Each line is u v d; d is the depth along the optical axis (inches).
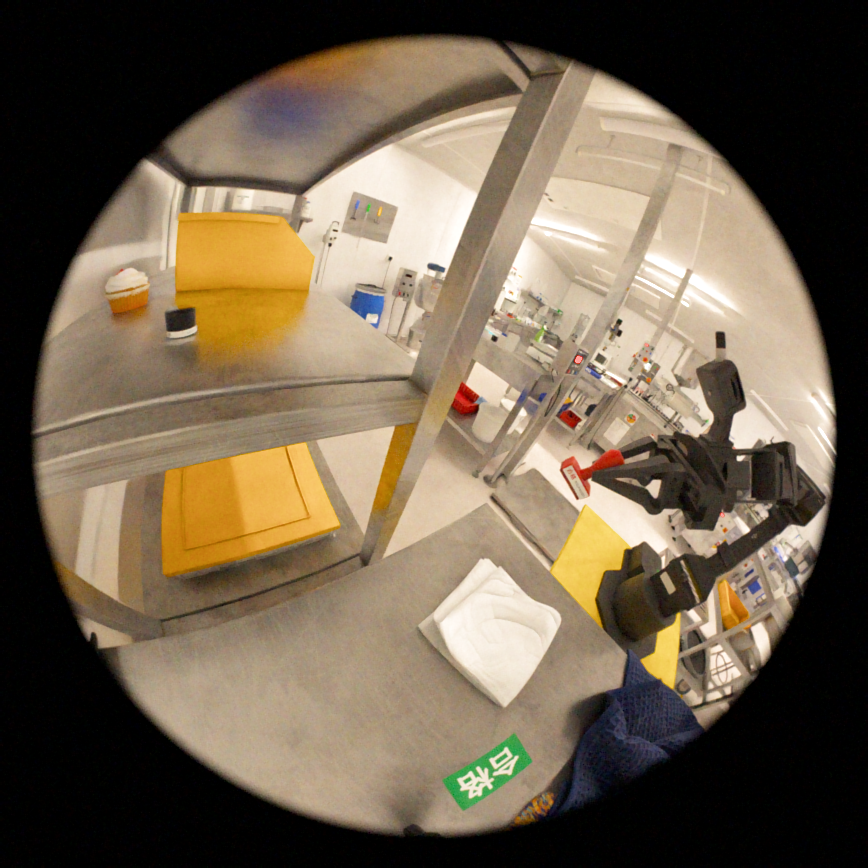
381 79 2.86
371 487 49.30
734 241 21.11
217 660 3.50
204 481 12.48
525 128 2.74
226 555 10.00
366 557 14.63
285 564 12.90
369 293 91.07
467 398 79.84
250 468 15.02
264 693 3.46
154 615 5.99
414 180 76.03
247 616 5.01
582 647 7.15
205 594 8.90
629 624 10.52
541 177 3.65
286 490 15.05
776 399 56.68
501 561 10.04
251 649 4.30
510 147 3.24
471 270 5.19
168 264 16.76
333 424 5.69
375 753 3.07
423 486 54.54
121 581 6.10
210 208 29.45
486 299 5.80
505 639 6.65
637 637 9.99
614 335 42.25
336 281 94.76
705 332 87.25
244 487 13.73
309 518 14.22
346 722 3.67
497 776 2.73
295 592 11.90
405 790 2.17
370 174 65.40
